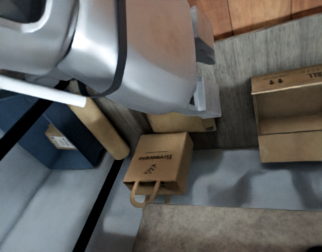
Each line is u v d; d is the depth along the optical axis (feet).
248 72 2.353
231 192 2.989
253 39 2.096
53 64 0.299
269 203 2.702
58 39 0.271
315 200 2.535
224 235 0.819
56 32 0.264
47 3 0.246
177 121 2.942
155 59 0.371
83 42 0.300
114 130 3.437
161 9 0.397
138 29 0.350
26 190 4.435
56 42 0.272
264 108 2.627
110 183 3.662
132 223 3.226
